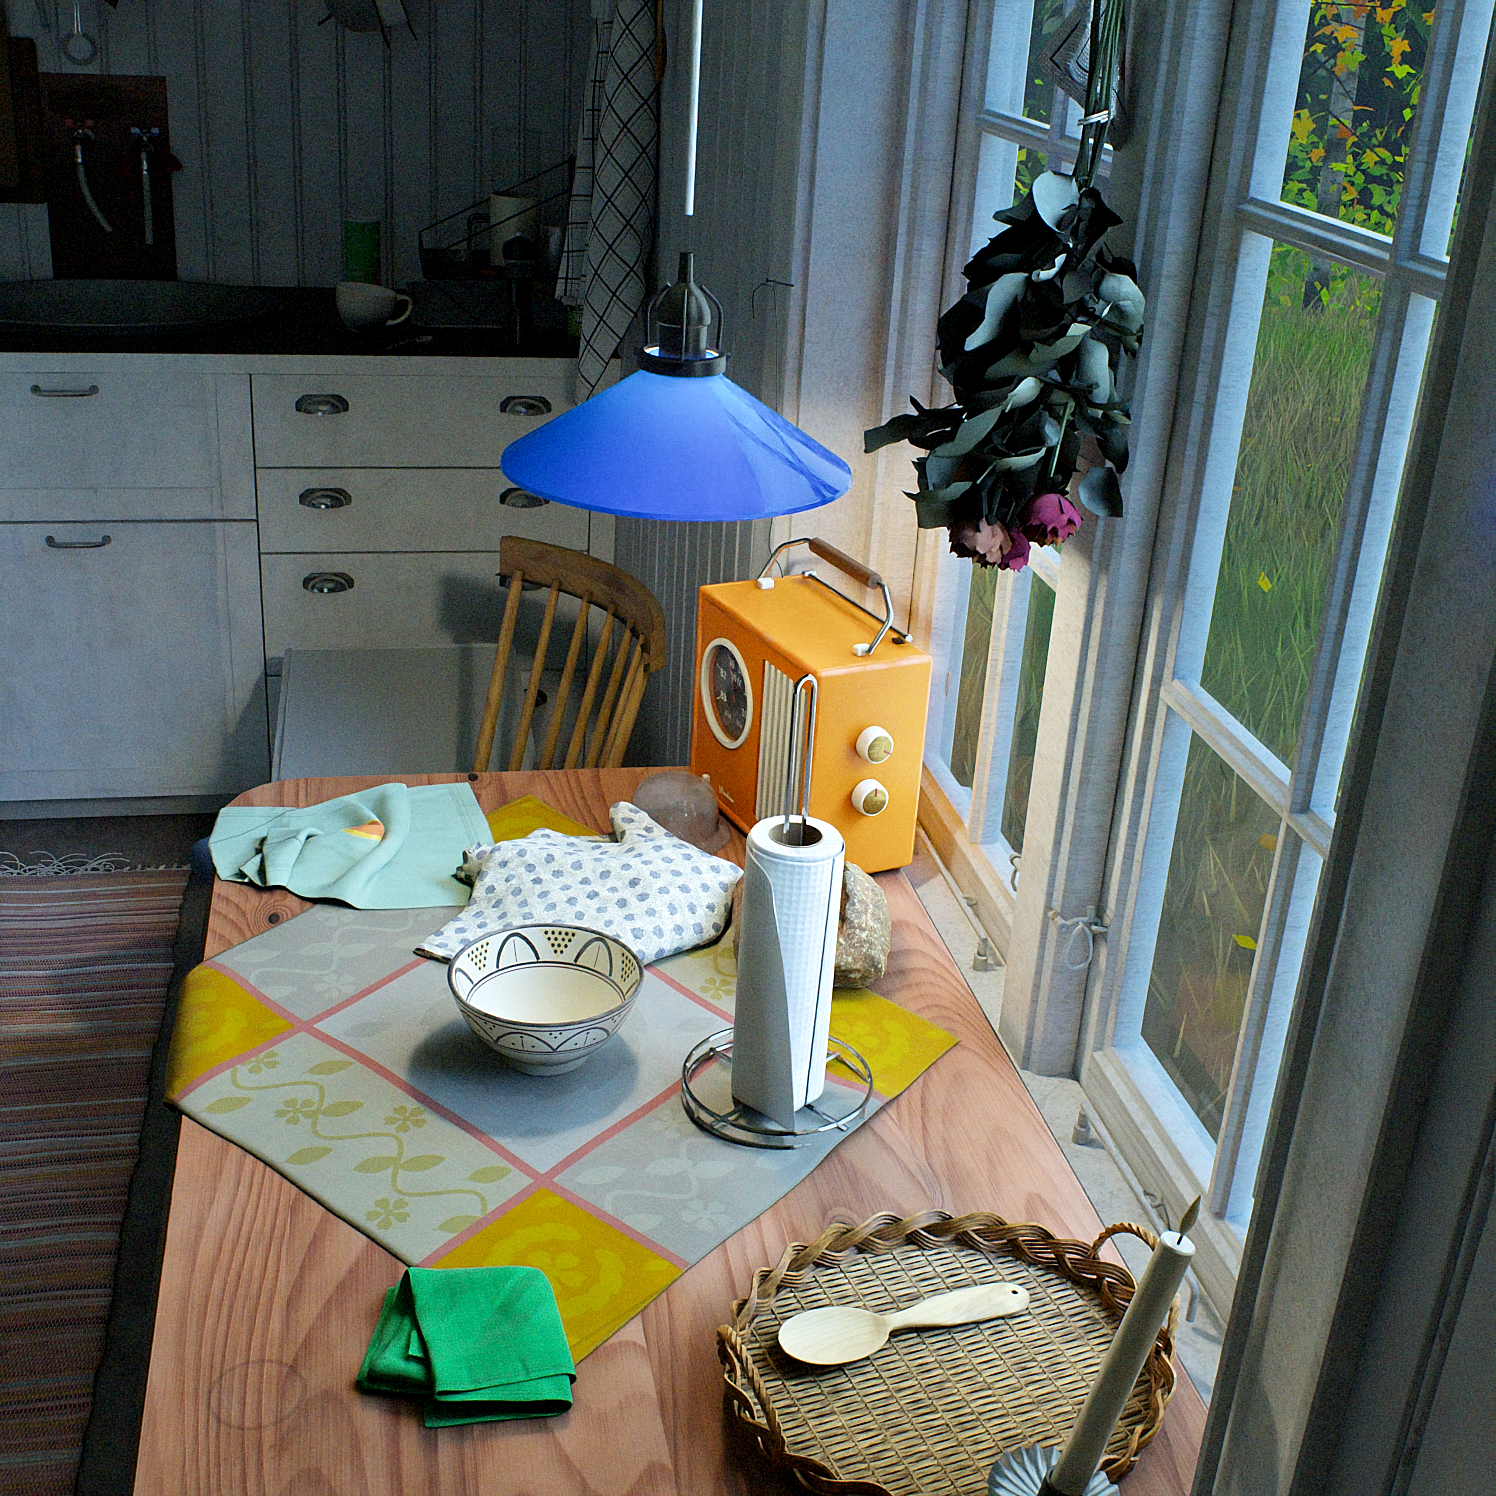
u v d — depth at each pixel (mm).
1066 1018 1544
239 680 3367
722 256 2318
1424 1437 803
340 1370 1175
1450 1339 787
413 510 3304
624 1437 1138
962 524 1318
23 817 3436
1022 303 1271
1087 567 1396
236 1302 1225
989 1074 1533
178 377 3123
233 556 3270
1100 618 1400
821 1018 1431
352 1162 1370
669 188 2707
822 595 1904
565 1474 1108
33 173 3470
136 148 3480
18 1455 2030
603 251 2801
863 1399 1173
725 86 2271
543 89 3621
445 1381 1140
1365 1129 817
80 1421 2083
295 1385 1160
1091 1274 1278
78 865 3289
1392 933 793
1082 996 1538
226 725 3406
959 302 1303
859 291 1893
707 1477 1113
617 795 1976
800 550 1998
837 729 1740
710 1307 1252
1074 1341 1236
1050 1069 1563
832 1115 1463
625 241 2785
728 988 1631
